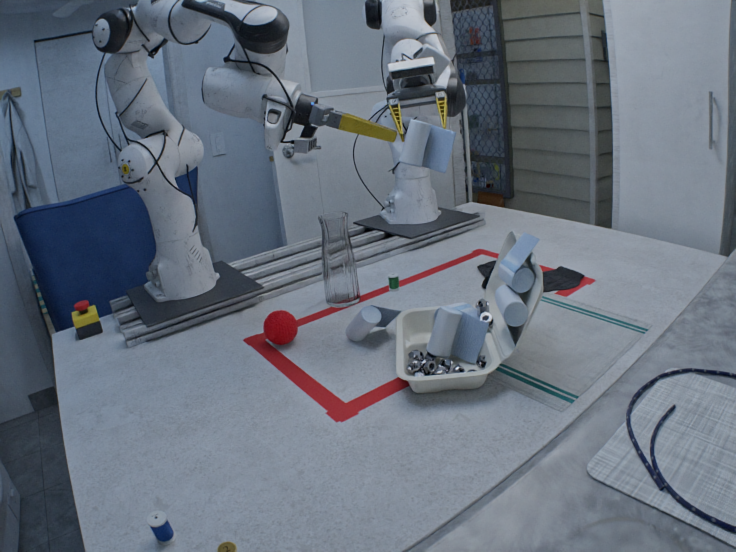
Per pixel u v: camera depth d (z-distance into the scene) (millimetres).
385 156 2098
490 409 709
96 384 863
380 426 702
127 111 997
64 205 1631
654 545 278
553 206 3451
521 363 814
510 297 734
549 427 649
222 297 1113
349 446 666
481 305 886
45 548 1250
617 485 340
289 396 797
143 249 1954
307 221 1958
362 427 704
